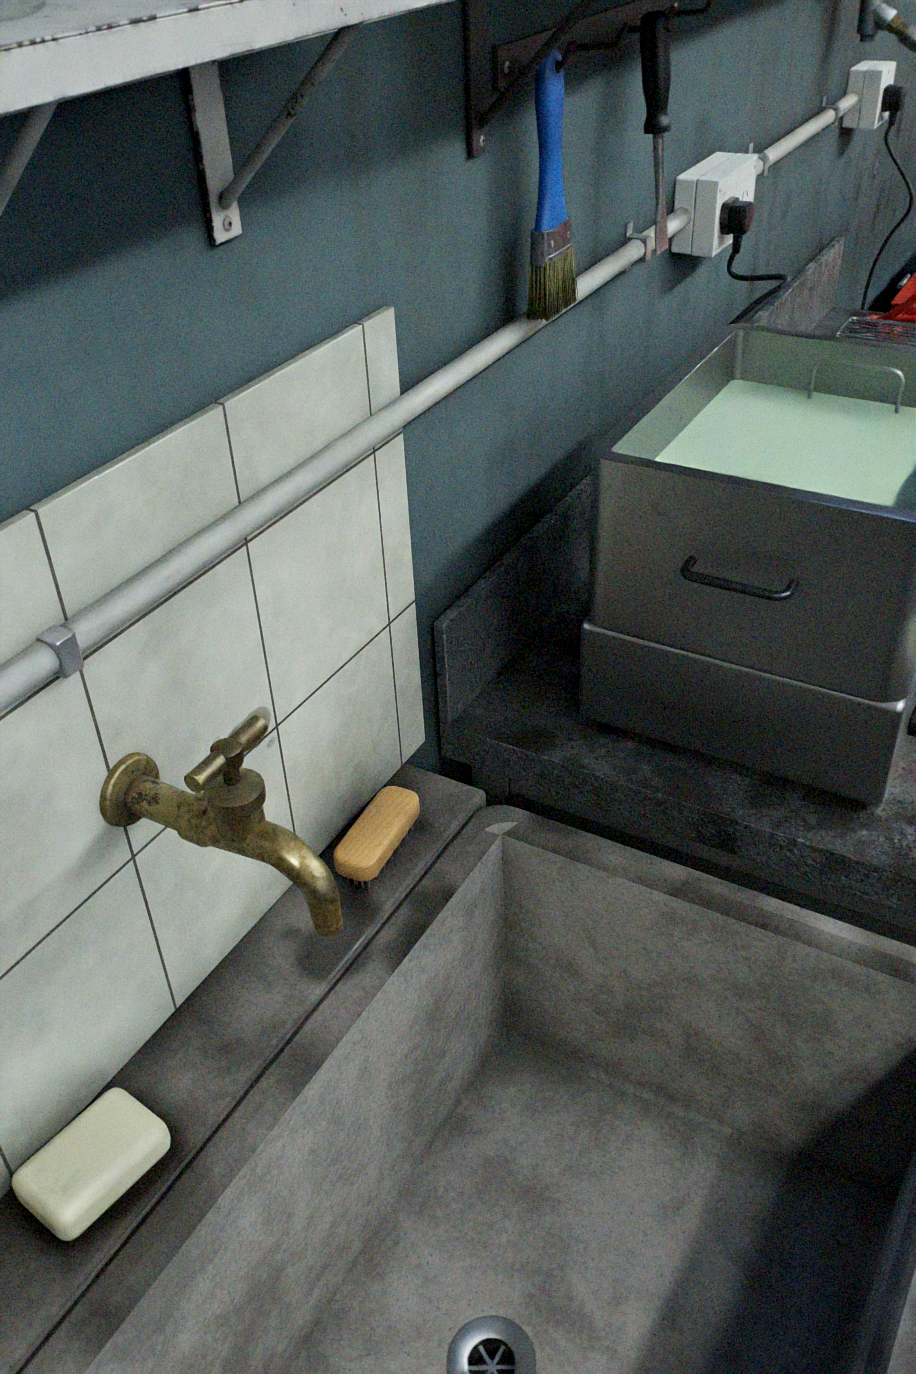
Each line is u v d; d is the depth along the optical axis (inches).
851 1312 35.40
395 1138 37.33
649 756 40.79
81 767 26.77
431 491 38.07
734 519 34.50
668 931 36.92
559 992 41.34
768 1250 37.03
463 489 39.96
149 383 25.81
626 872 36.72
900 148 83.81
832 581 33.97
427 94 31.96
